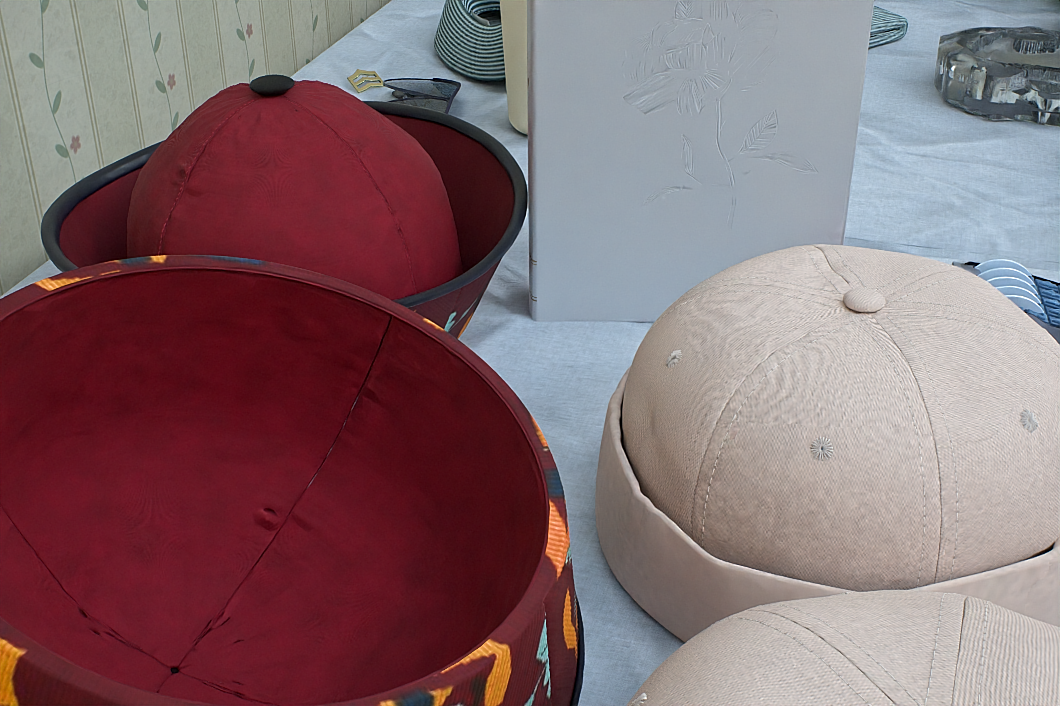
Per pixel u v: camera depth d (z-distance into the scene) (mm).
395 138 695
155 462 507
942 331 493
